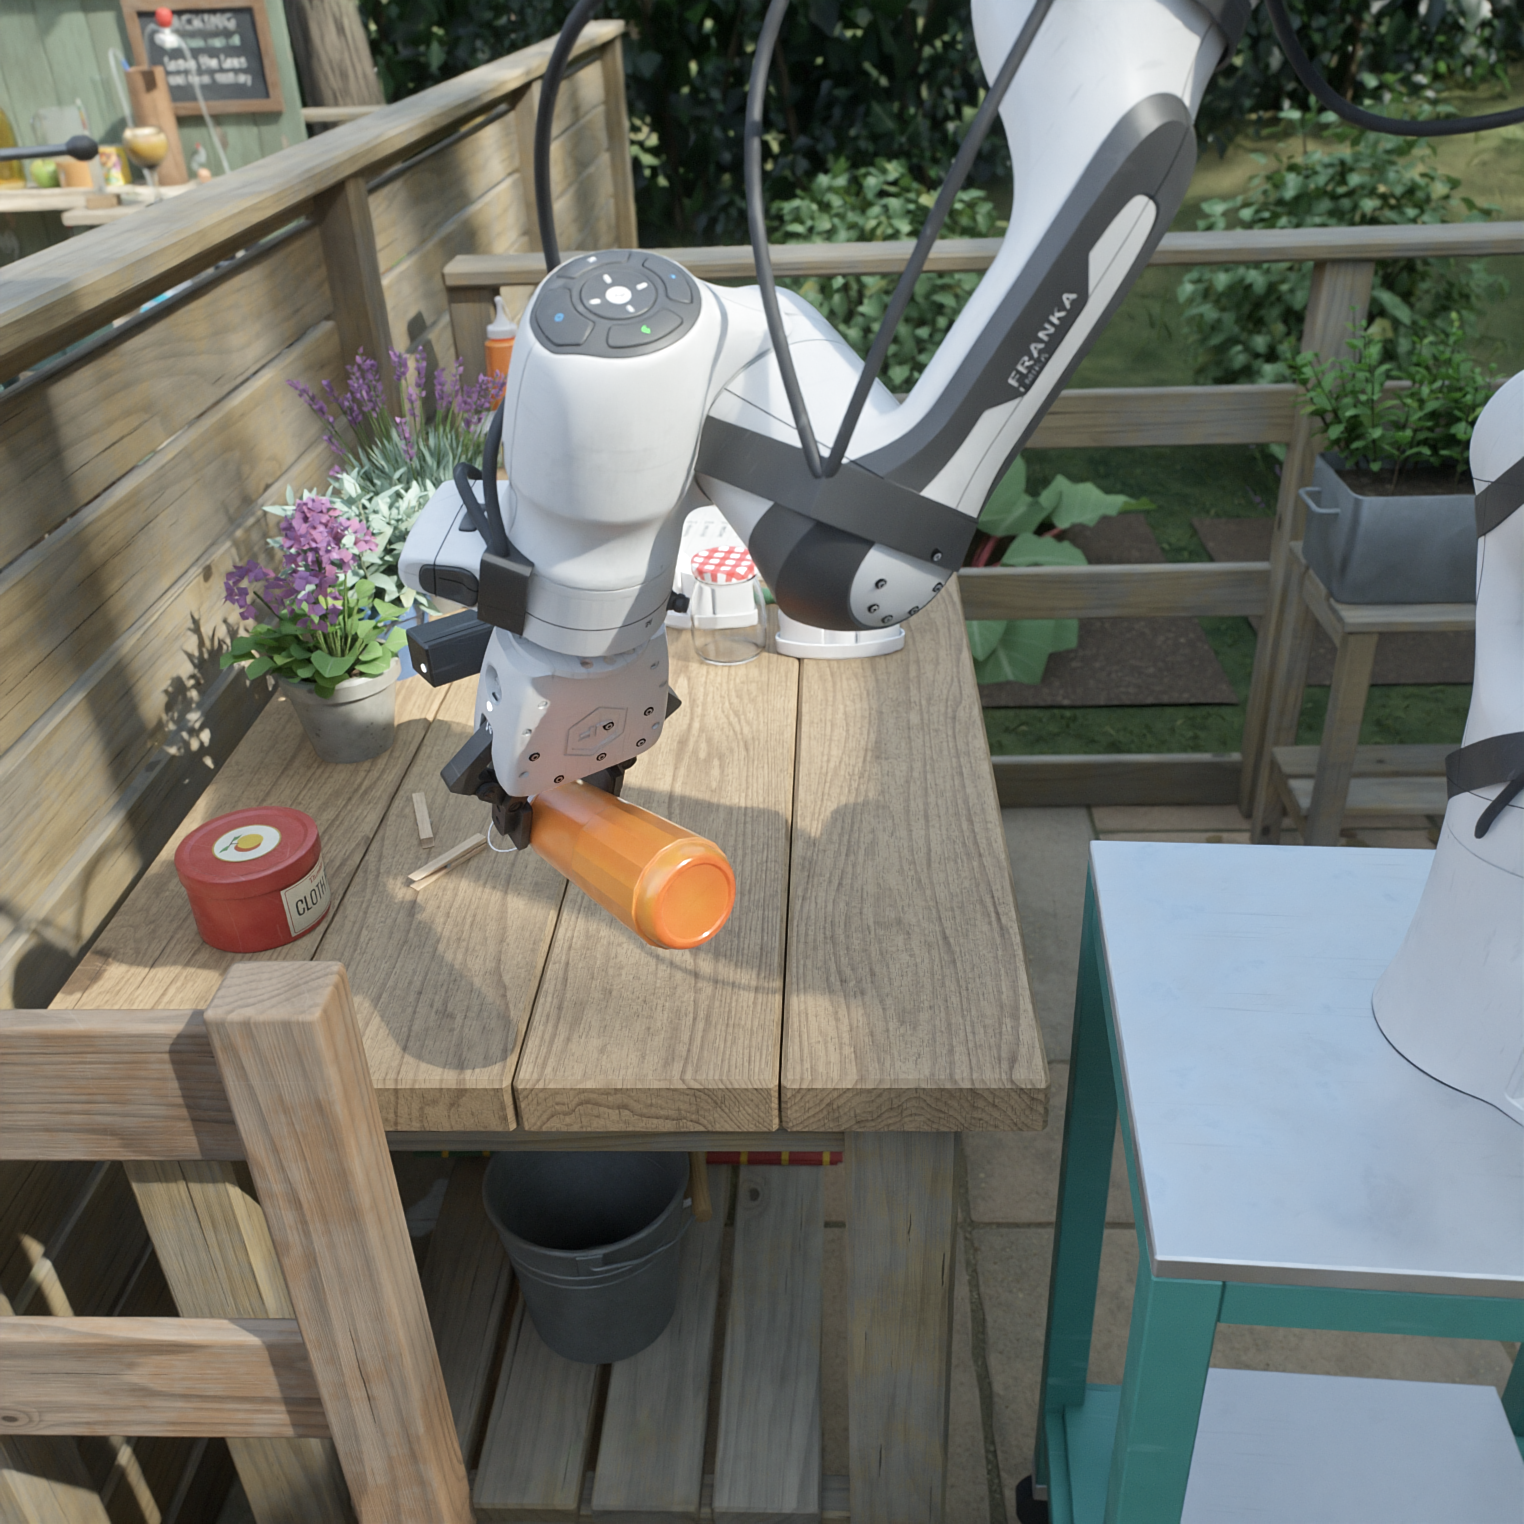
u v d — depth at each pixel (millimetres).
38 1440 1084
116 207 3779
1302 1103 820
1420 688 3095
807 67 6731
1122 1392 835
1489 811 757
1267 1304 742
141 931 1052
